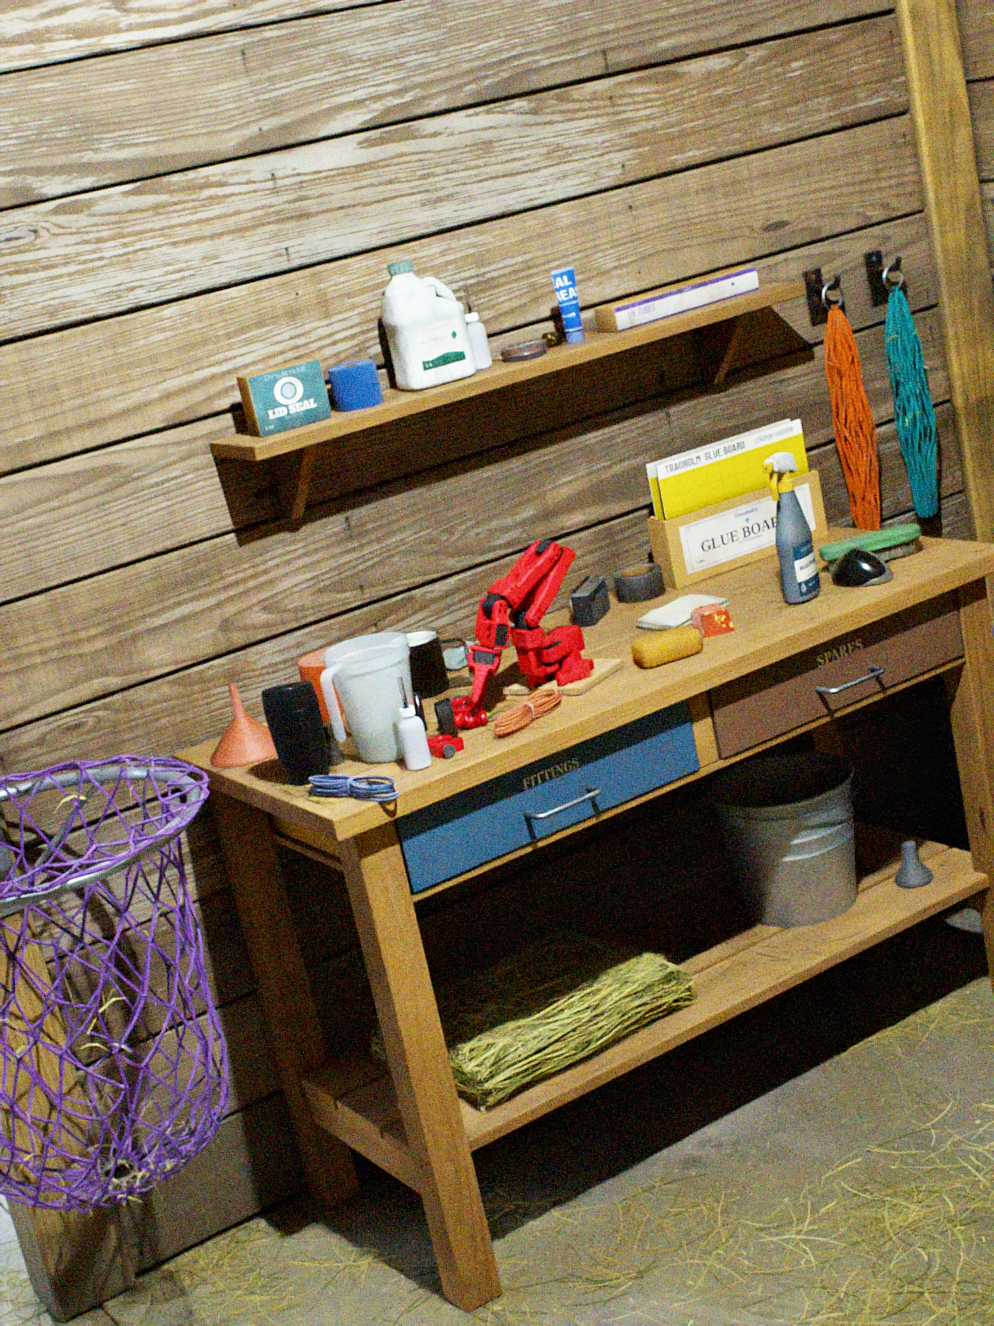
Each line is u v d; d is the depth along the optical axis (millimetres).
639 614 3728
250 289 3457
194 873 3536
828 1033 3924
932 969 4092
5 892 2746
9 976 3358
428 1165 3221
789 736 3499
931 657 3647
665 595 3821
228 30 3403
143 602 3424
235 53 3390
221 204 3412
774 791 3943
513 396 3761
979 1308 3042
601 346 3646
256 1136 3667
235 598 3513
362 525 3627
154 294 3368
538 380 3786
